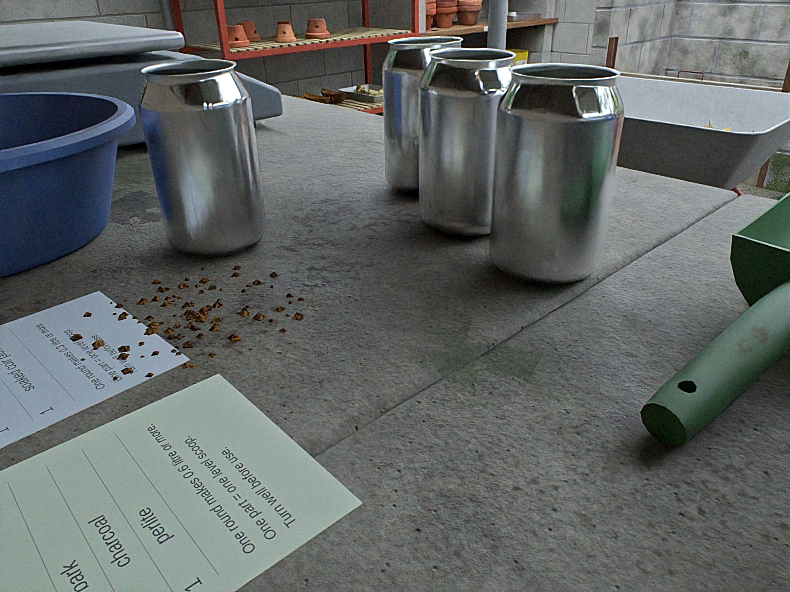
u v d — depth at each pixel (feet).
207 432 0.800
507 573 0.606
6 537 0.656
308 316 1.065
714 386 0.752
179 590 0.596
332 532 0.655
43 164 1.145
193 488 0.713
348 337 1.001
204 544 0.643
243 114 1.193
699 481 0.708
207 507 0.687
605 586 0.591
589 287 1.165
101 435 0.799
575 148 0.988
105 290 1.169
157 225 1.465
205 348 0.981
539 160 1.010
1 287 1.189
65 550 0.640
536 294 1.118
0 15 8.159
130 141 1.984
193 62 1.262
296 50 9.442
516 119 1.009
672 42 12.029
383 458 0.752
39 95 1.584
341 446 0.773
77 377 0.915
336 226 1.435
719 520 0.658
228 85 1.160
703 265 1.210
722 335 0.828
